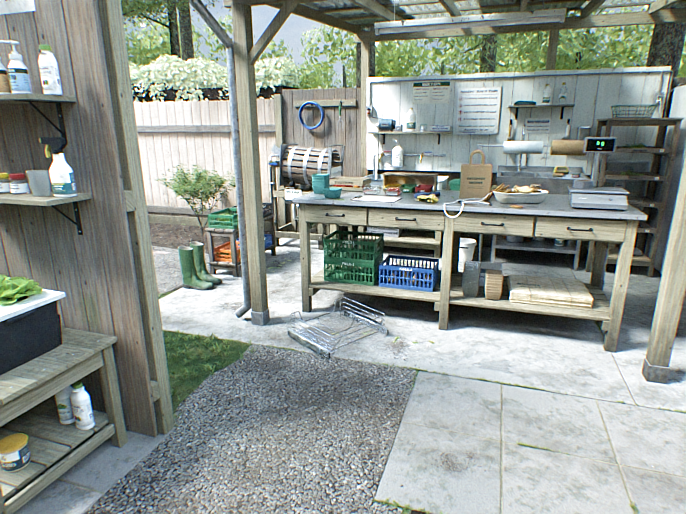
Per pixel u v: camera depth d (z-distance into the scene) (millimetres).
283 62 6303
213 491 1761
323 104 5476
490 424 2150
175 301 3699
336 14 4414
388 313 3441
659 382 2485
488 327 3192
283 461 1918
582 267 4547
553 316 3372
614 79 4432
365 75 5186
